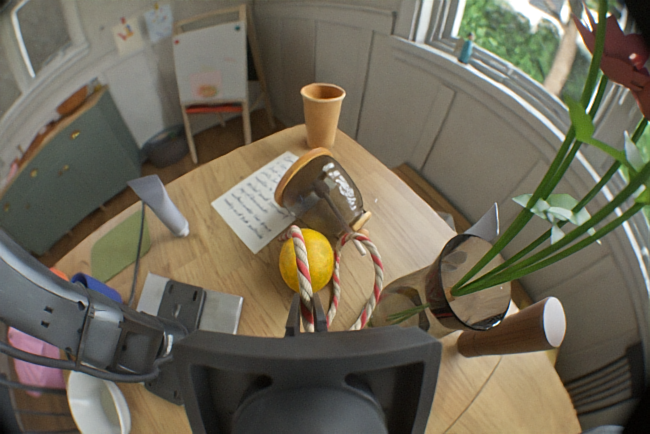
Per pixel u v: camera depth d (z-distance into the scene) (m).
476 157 0.606
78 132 0.732
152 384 0.185
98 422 0.107
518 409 0.148
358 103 0.980
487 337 0.173
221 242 0.345
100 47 0.676
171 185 0.419
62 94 0.647
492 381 0.198
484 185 0.623
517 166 0.472
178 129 1.582
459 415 0.179
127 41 0.782
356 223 0.287
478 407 0.177
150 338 0.141
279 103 1.740
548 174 0.050
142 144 1.497
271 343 0.068
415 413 0.054
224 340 0.067
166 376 0.197
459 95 0.544
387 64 0.717
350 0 0.624
